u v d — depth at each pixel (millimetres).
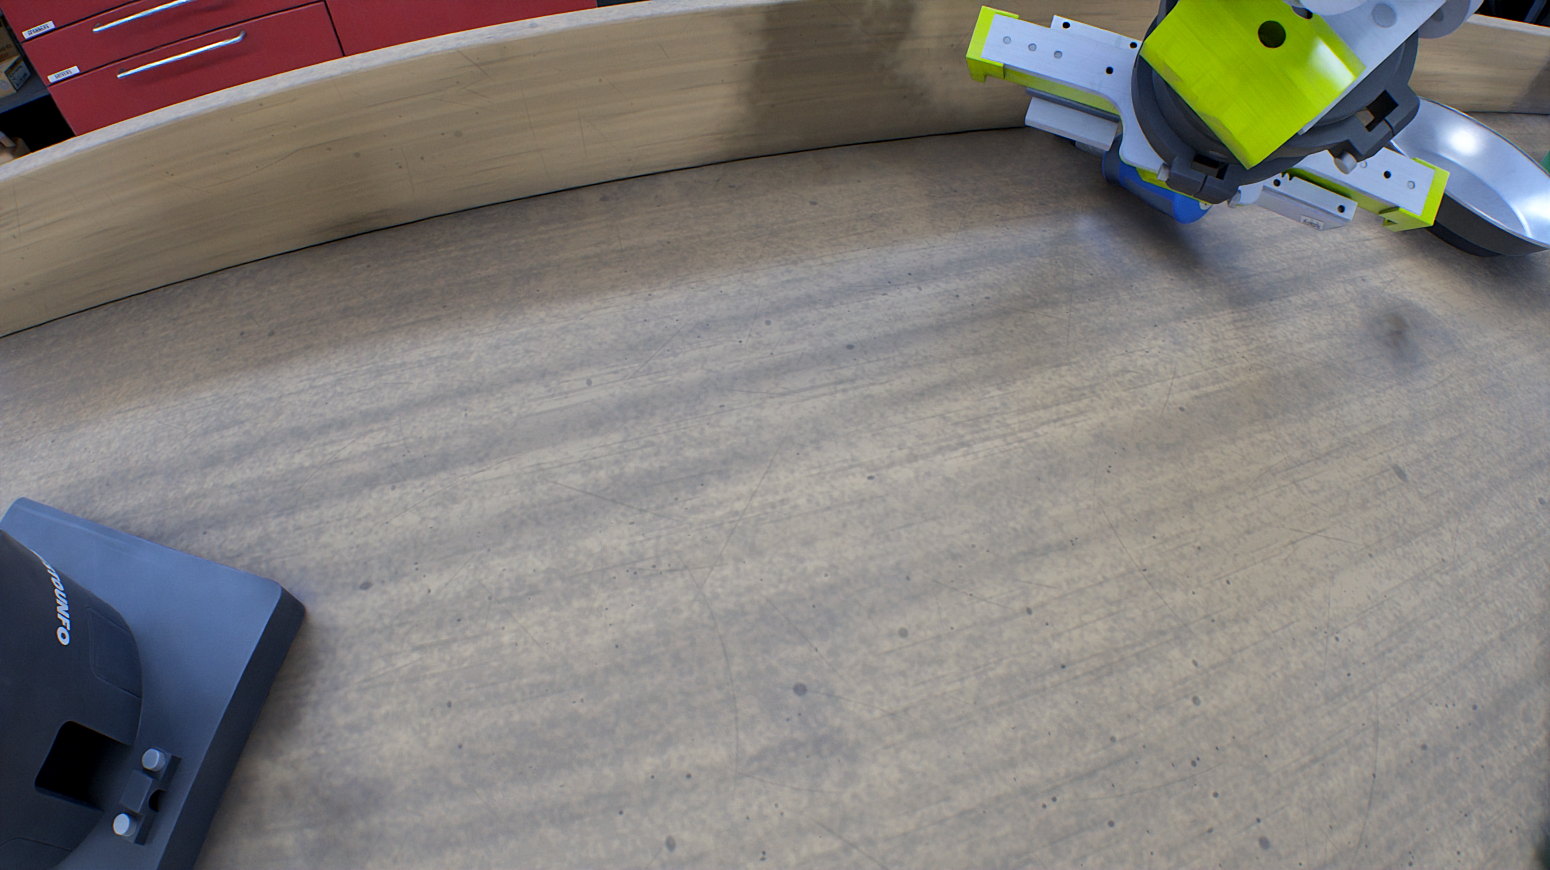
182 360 273
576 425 256
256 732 187
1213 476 247
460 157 306
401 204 314
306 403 260
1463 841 166
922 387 268
